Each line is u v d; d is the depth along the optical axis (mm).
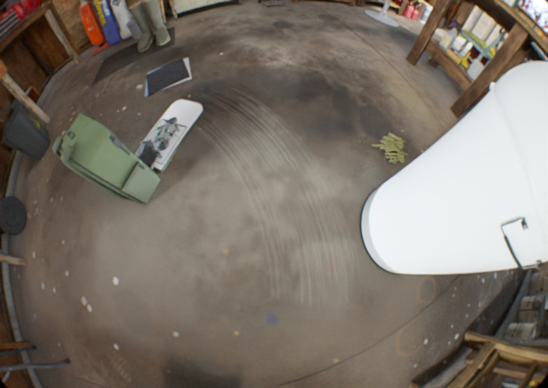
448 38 689
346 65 937
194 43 1023
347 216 618
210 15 1240
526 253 95
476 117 189
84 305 441
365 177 673
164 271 535
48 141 710
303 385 400
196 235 585
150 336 442
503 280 463
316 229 601
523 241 99
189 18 1242
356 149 717
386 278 537
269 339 469
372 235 523
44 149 688
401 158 685
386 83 900
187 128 723
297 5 1349
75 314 414
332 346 457
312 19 1200
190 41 1040
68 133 314
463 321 429
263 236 591
